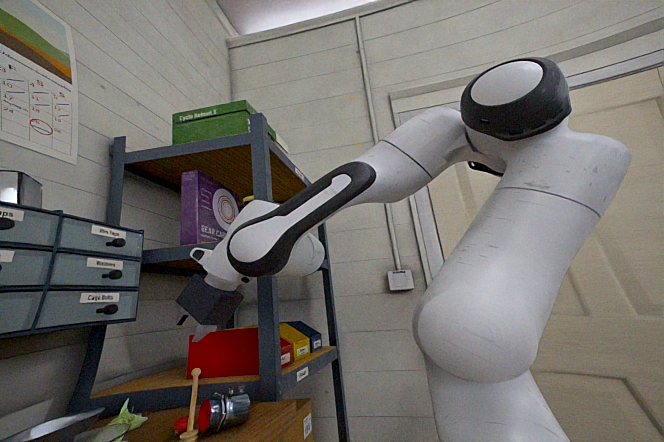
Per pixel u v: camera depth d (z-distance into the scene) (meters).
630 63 1.478
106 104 1.068
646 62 1.468
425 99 1.625
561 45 1.576
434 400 0.423
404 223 1.490
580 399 1.213
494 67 0.449
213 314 0.608
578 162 0.403
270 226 0.501
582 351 1.238
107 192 0.996
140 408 0.782
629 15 1.551
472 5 1.730
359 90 1.740
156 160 1.049
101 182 0.985
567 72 1.516
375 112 1.684
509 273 0.364
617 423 1.190
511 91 0.416
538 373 1.253
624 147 0.415
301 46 1.898
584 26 1.578
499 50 1.634
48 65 0.947
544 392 1.231
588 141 0.413
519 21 1.653
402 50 1.751
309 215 0.495
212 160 1.071
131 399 0.792
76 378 0.851
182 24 1.592
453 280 0.366
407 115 1.624
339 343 1.405
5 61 0.870
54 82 0.942
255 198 0.873
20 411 0.753
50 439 0.653
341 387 1.205
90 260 0.708
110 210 0.958
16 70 0.879
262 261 0.488
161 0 1.495
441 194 1.495
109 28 1.176
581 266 1.307
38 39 0.954
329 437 1.321
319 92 1.789
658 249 1.287
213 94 1.713
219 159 1.067
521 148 0.444
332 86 1.782
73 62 1.011
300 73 1.850
